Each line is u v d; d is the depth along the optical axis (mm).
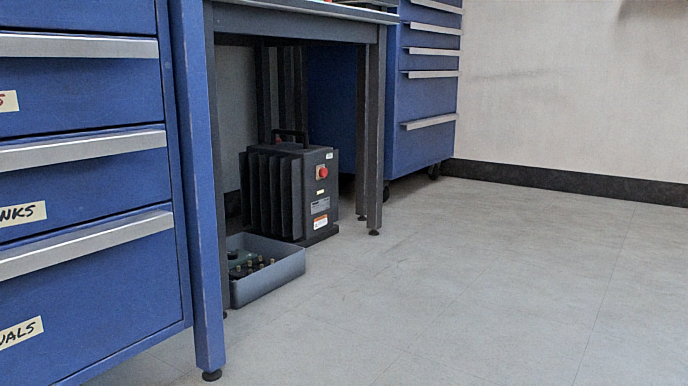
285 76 1889
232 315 1131
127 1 671
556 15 2121
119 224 686
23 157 560
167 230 781
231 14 1016
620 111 2058
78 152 612
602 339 1031
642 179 2061
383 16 1436
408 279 1324
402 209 1972
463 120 2459
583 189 2200
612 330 1067
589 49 2076
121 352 743
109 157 682
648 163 2038
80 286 674
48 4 589
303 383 889
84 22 627
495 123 2370
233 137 1818
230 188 1842
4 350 604
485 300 1205
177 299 818
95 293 694
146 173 735
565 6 2094
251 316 1127
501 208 1987
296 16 1183
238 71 1791
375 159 1595
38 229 617
